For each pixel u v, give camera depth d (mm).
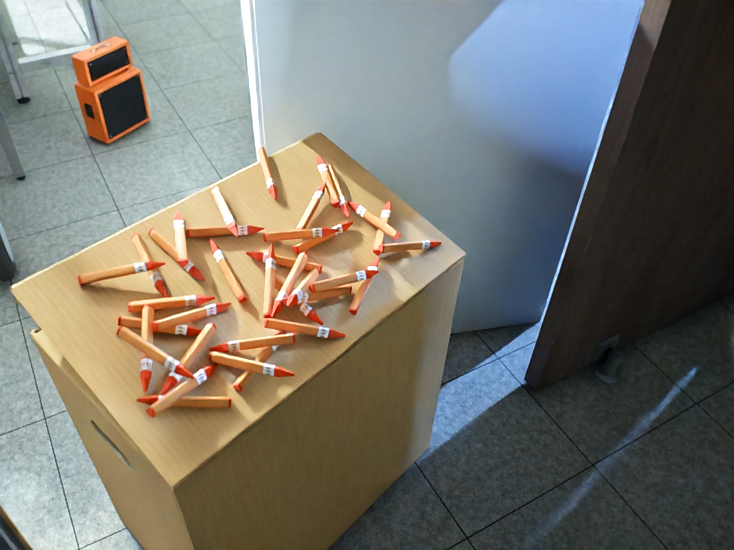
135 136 2045
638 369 1440
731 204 1284
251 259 849
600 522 1180
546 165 1212
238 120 2132
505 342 1484
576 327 1273
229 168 1936
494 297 1441
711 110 1024
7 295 1535
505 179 1217
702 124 1036
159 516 817
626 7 1022
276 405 739
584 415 1348
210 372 735
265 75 987
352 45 980
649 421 1342
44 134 2038
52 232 1703
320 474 935
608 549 1143
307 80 1005
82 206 1785
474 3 971
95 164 1930
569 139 1181
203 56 2456
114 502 1075
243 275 831
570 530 1167
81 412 830
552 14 1007
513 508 1195
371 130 1089
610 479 1243
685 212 1202
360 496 1117
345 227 906
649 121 955
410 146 1126
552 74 1081
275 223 894
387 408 1004
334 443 917
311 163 979
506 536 1156
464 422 1326
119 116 1990
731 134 1106
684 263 1347
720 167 1161
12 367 1384
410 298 868
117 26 2630
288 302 770
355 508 1129
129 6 2779
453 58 1027
